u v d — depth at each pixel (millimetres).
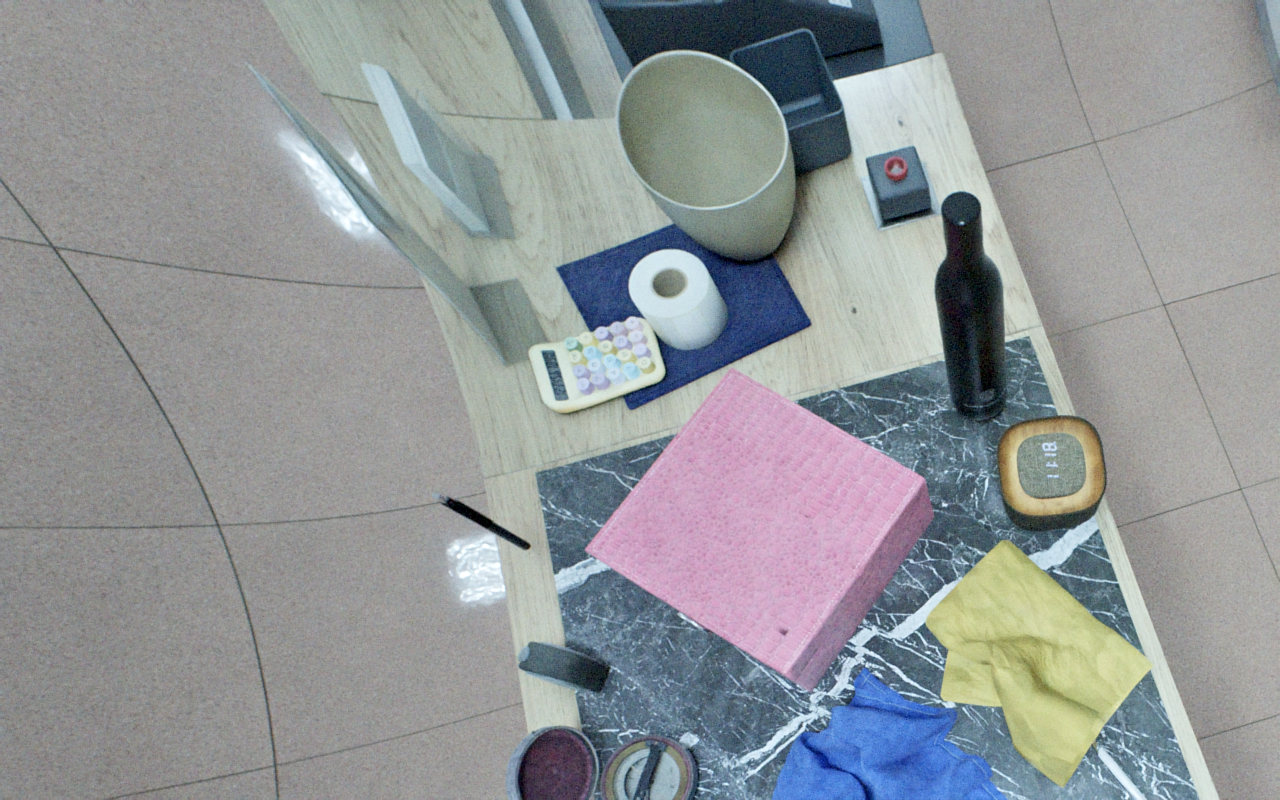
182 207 1991
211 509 1837
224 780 1699
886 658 797
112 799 1694
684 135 868
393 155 937
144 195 1991
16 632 1770
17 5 2053
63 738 1722
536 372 857
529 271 914
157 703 1737
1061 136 2102
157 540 1818
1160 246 2015
